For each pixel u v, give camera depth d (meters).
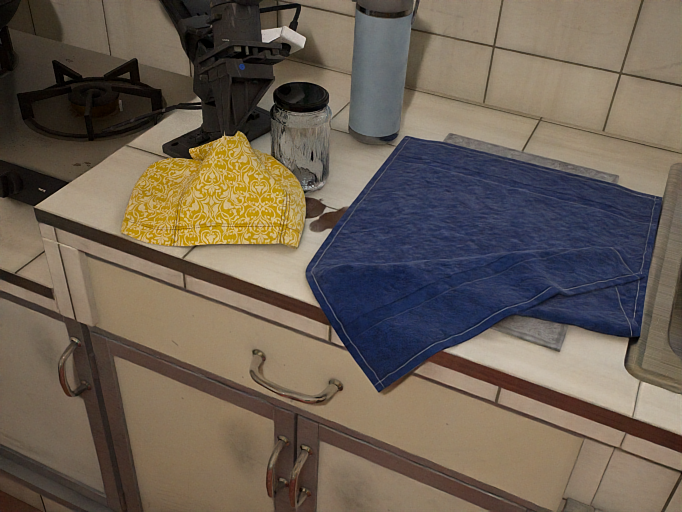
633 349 0.811
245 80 0.960
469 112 1.248
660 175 1.113
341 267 0.860
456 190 1.041
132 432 1.233
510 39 1.198
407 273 0.862
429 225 0.970
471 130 1.198
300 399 0.907
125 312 1.042
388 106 1.099
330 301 0.843
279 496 1.132
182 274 0.920
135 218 0.943
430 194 1.029
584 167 1.114
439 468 0.932
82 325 1.119
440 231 0.961
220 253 0.915
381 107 1.097
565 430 0.806
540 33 1.173
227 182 0.938
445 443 0.903
